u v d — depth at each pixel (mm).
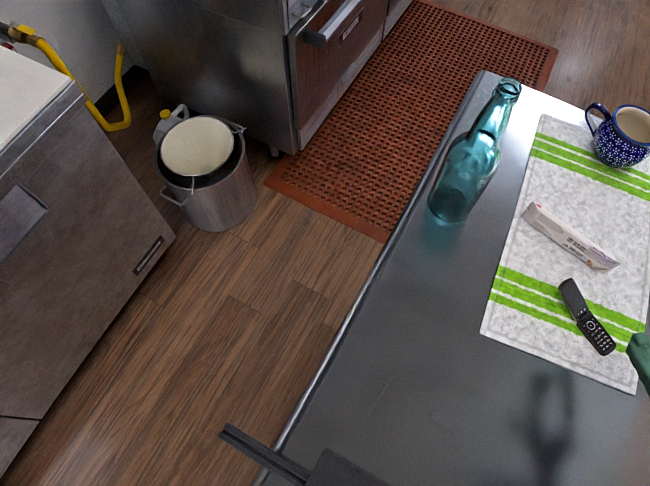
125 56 1894
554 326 564
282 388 1423
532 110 736
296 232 1677
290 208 1724
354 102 1955
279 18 1090
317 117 1633
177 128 1458
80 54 1672
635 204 647
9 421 1119
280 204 1732
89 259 1154
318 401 531
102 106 1908
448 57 2085
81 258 1122
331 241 1658
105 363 1459
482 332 563
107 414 1385
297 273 1602
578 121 726
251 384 1429
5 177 782
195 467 1316
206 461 1324
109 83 1886
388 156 1831
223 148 1488
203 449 1340
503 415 520
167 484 1293
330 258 1627
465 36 2166
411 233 632
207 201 1461
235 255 1636
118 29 1520
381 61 2081
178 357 1469
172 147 1455
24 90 806
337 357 555
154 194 1760
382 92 1979
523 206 646
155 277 1600
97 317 1306
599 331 552
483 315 577
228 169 1804
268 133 1605
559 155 689
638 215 638
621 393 527
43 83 812
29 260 957
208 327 1515
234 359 1466
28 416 1189
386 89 1999
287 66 1257
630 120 661
